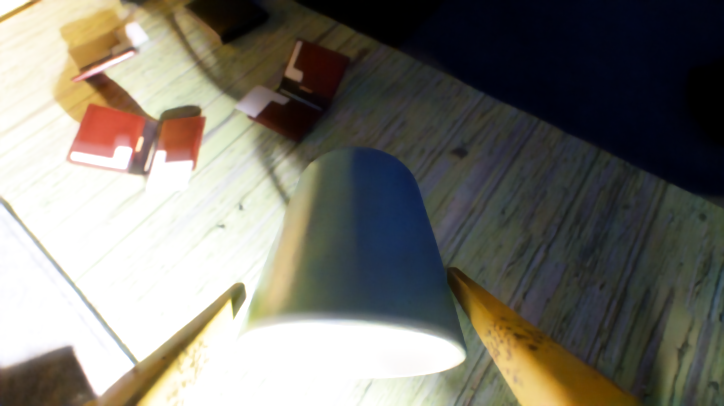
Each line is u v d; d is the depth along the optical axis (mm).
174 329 255
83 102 372
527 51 1624
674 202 292
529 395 57
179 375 65
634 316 249
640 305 253
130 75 390
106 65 349
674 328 245
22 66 404
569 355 57
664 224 283
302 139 338
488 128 337
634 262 268
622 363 235
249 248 285
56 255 287
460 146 328
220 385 237
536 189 302
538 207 294
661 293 257
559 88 1504
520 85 1520
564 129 1395
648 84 1498
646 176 305
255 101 356
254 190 311
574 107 1449
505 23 1728
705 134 1360
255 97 359
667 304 253
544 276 265
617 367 234
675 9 1738
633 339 242
